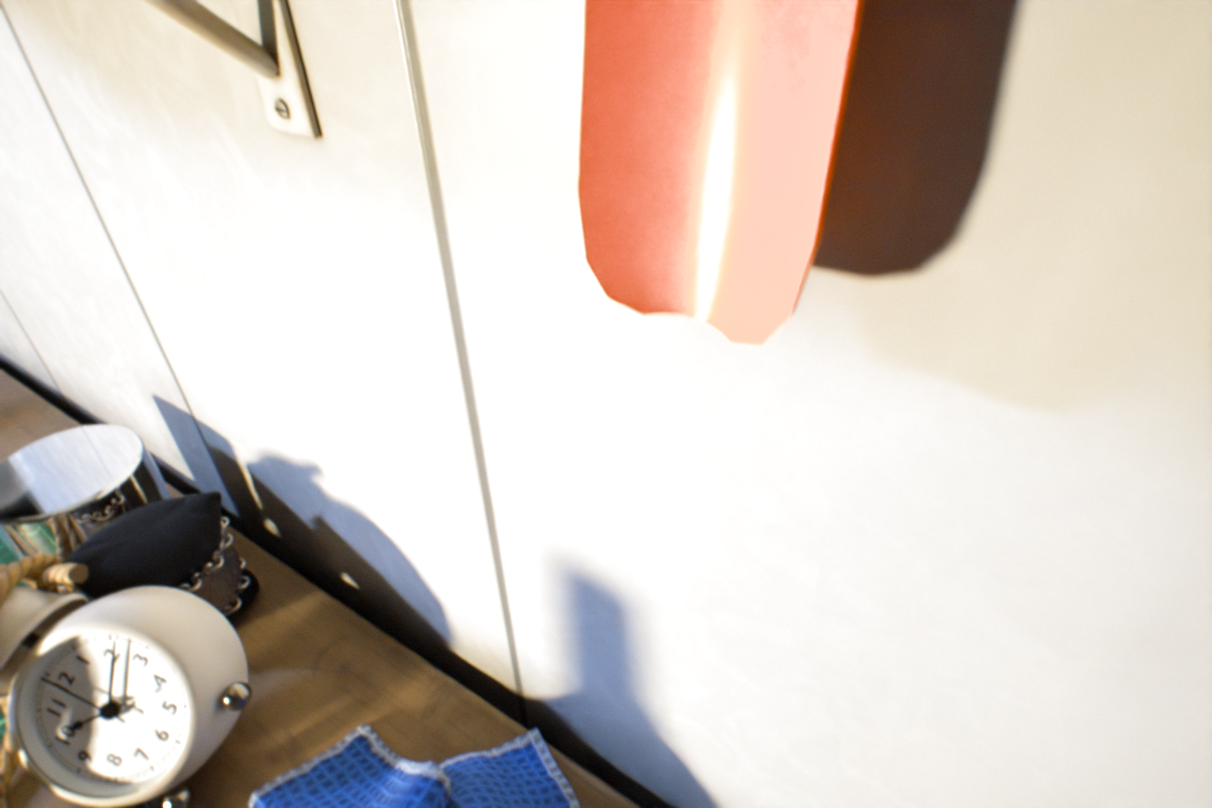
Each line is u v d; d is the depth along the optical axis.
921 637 0.188
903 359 0.151
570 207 0.181
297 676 0.373
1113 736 0.169
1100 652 0.160
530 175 0.183
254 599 0.414
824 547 0.191
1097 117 0.111
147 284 0.366
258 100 0.232
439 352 0.247
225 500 0.483
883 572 0.184
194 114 0.259
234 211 0.278
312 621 0.401
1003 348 0.138
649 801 0.341
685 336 0.181
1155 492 0.135
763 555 0.207
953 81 0.120
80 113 0.310
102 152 0.317
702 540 0.219
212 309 0.336
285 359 0.319
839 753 0.235
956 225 0.131
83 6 0.264
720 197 0.129
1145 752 0.167
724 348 0.176
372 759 0.332
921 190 0.132
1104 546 0.147
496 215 0.197
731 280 0.134
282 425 0.360
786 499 0.190
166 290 0.356
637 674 0.284
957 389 0.147
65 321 0.481
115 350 0.452
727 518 0.207
